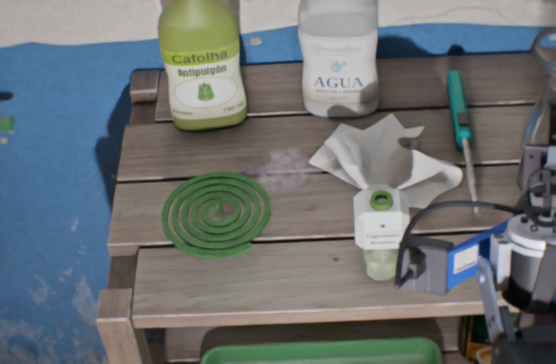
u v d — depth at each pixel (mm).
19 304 1653
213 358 1395
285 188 1156
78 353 1742
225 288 1065
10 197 1483
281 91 1267
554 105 799
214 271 1082
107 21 1269
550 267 700
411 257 744
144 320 1052
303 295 1052
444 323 1432
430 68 1277
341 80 1186
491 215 1106
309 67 1186
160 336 1705
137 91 1288
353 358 1395
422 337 1419
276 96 1261
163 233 1123
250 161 1188
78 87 1341
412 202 1111
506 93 1236
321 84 1193
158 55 1305
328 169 1165
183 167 1190
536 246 702
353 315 1043
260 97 1262
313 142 1202
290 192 1151
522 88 1240
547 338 688
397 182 1117
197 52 1145
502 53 1296
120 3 1250
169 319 1050
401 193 1011
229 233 1115
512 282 721
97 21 1268
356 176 1140
